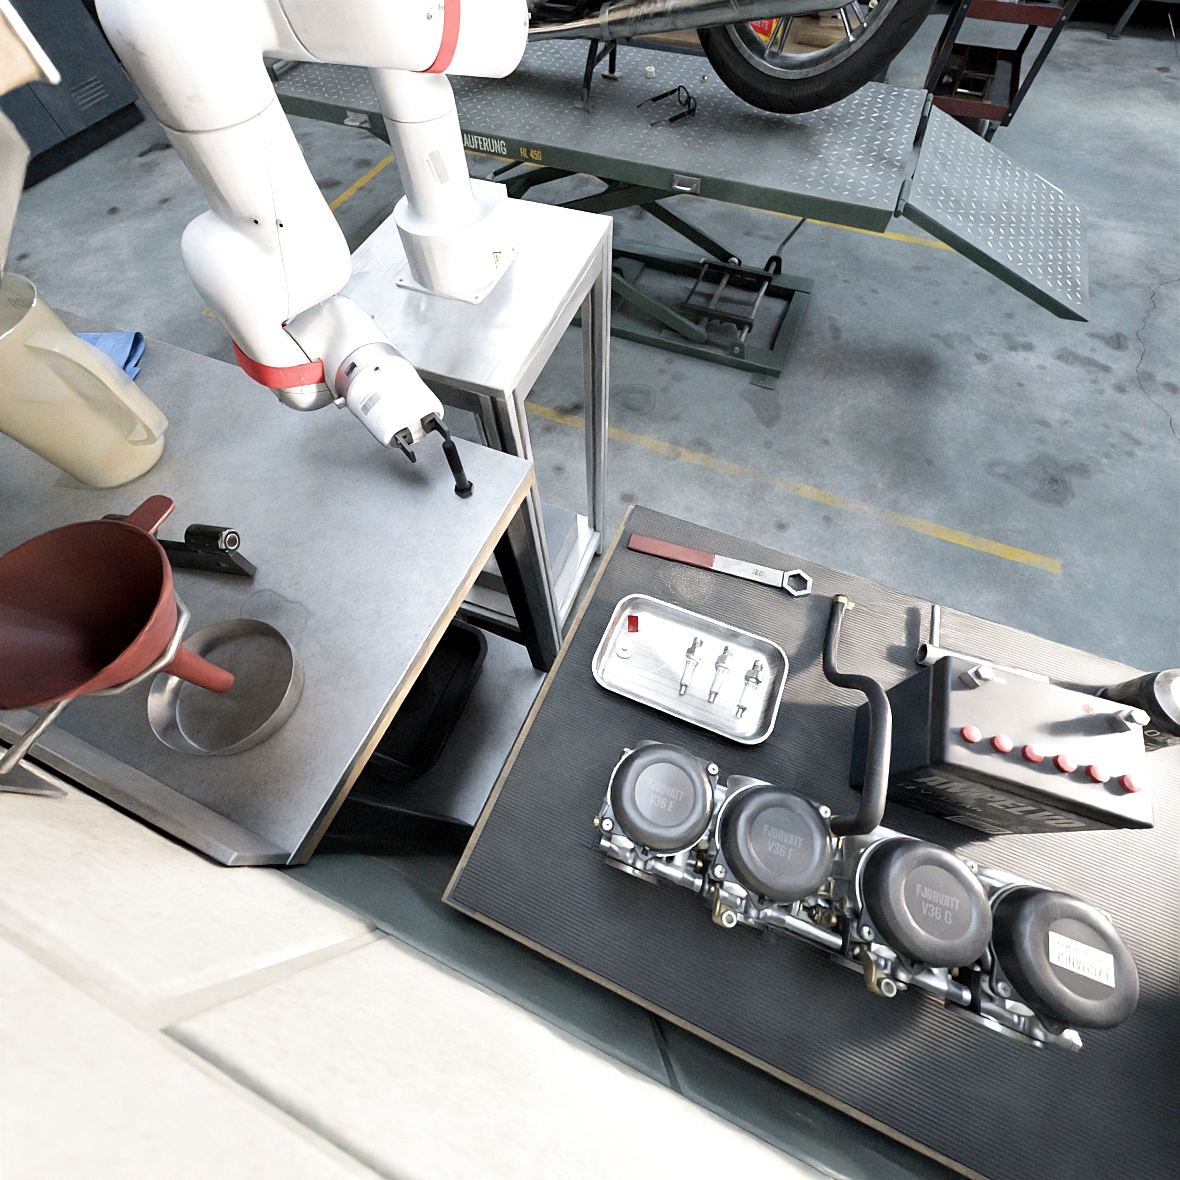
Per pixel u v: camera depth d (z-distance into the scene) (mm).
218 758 431
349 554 521
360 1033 224
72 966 185
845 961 357
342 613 491
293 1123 162
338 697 453
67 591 339
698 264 2172
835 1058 404
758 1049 407
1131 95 2909
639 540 621
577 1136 223
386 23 331
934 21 3446
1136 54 3158
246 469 575
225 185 358
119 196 2576
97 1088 138
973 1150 379
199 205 2525
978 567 1530
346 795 443
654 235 2347
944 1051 405
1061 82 2998
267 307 416
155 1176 122
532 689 1071
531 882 463
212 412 616
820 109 1559
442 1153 175
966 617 575
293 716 446
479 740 1025
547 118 1559
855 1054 405
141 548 333
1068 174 2533
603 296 833
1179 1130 382
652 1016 493
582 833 480
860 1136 413
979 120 2802
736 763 507
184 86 311
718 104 1584
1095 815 349
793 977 428
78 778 358
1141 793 346
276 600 499
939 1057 403
